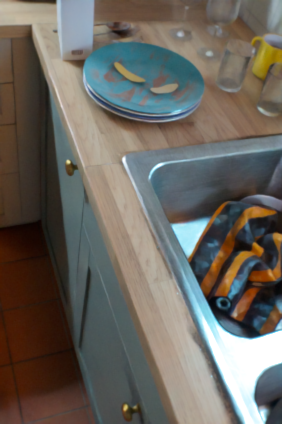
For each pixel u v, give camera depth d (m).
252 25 1.291
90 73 0.953
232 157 0.924
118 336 0.870
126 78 0.986
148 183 0.827
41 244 1.804
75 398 1.442
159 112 0.894
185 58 1.042
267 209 0.954
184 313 0.669
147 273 0.704
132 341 0.780
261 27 1.254
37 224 1.864
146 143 0.900
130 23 1.207
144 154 0.873
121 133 0.908
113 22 1.172
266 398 0.757
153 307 0.667
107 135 0.898
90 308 1.129
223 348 0.639
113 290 0.848
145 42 1.154
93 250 0.954
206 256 0.909
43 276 1.712
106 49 1.021
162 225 0.768
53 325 1.592
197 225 1.023
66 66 1.030
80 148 0.862
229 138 0.952
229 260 0.873
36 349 1.526
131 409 0.793
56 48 1.073
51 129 1.252
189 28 1.240
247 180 0.997
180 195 0.954
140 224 0.765
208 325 0.659
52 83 0.989
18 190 1.595
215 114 0.999
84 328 1.258
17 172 1.532
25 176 1.555
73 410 1.417
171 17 1.266
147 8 1.279
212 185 0.967
